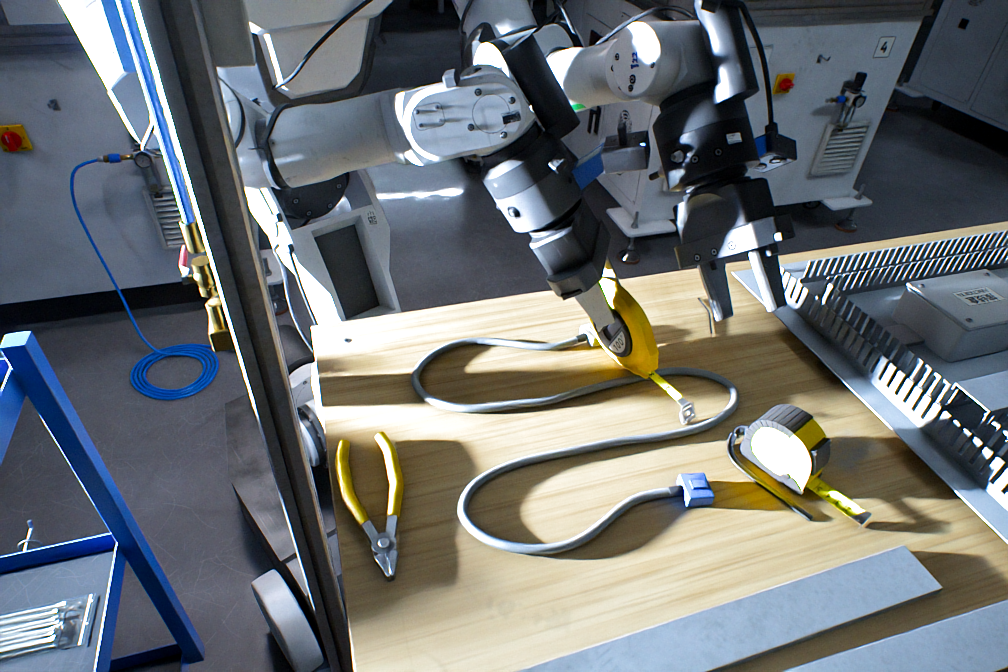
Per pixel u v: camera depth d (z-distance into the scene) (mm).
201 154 526
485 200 2769
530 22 822
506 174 614
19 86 1559
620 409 713
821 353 779
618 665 489
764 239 579
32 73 1551
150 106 498
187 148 509
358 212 981
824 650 513
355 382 729
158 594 981
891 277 883
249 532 1477
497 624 520
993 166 3260
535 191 620
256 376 667
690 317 849
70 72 1572
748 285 887
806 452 604
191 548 1440
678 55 585
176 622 1038
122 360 1906
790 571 566
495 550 571
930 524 610
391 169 2968
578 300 695
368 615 521
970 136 3569
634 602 539
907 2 2134
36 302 2104
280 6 707
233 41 507
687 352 793
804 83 2227
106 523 858
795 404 729
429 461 646
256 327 630
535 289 2269
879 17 2134
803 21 2078
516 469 642
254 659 1260
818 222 2731
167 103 485
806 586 546
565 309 852
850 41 2177
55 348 1935
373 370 746
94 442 1663
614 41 680
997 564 580
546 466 647
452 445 663
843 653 503
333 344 779
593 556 570
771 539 591
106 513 847
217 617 1322
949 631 520
